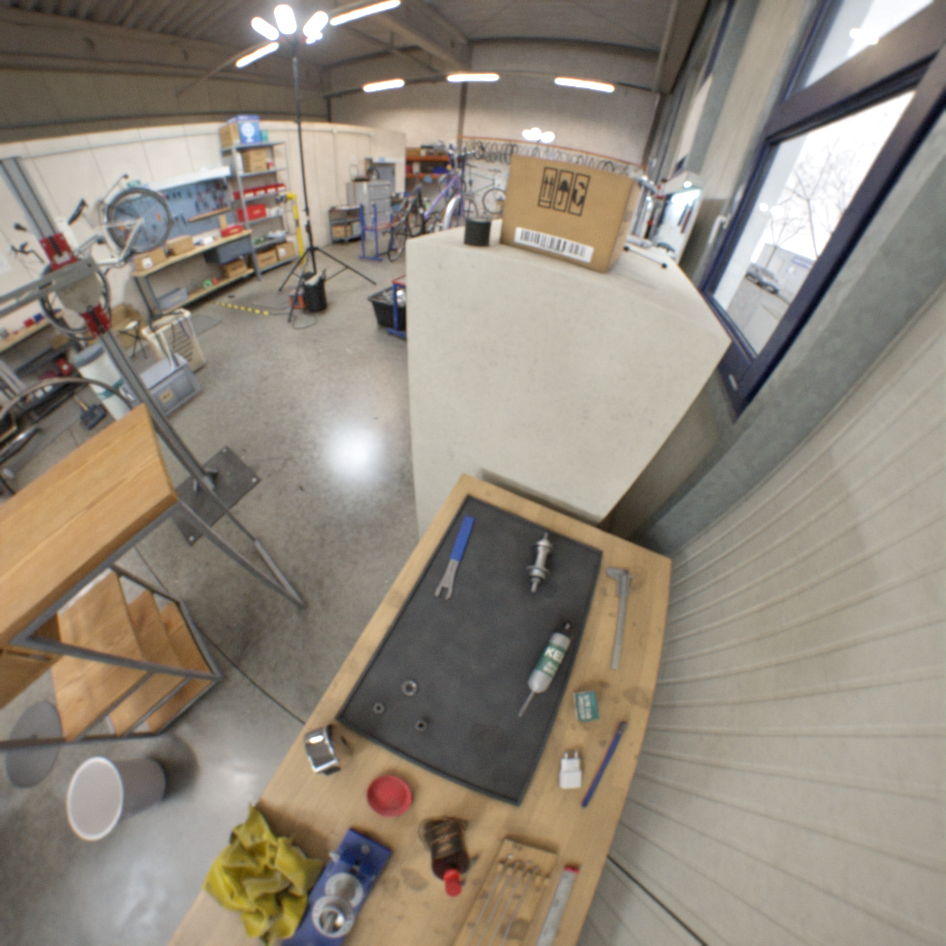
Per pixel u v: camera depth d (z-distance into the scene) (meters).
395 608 0.567
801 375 0.409
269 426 1.991
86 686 0.496
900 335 0.245
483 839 0.299
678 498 0.788
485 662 0.511
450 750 0.401
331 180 4.659
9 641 0.247
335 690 0.449
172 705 0.793
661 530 0.883
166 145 1.977
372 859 0.256
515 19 3.546
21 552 0.337
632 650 0.532
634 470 0.641
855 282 0.260
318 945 0.153
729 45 0.880
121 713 0.598
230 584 1.270
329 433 1.997
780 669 0.323
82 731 0.415
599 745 0.409
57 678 0.469
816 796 0.154
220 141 2.520
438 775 0.367
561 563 0.656
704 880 0.187
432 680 0.481
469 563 0.641
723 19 0.993
